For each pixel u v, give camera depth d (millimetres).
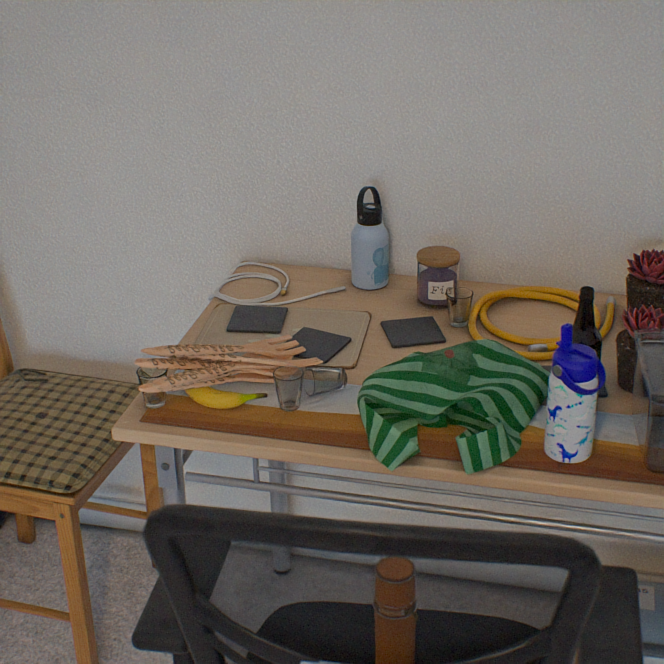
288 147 2484
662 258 2261
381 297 2428
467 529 1341
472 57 2309
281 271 2535
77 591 2473
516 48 2281
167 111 2515
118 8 2441
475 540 1333
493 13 2263
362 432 1990
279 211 2553
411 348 2240
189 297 2700
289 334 2289
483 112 2351
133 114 2537
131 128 2552
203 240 2628
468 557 1342
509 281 2494
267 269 2554
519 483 1870
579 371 1825
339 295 2439
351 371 2170
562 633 1436
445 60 2325
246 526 1374
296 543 1362
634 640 1639
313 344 2240
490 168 2398
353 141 2443
